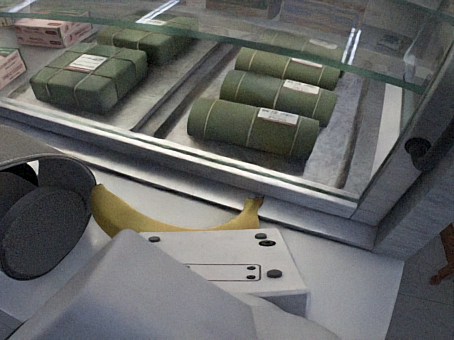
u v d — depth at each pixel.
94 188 0.316
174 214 0.372
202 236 0.194
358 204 0.349
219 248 0.176
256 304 0.122
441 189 0.248
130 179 0.429
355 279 0.331
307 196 0.359
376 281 0.330
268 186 0.368
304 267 0.339
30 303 0.292
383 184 0.307
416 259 1.191
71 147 0.417
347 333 0.293
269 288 0.133
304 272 0.335
